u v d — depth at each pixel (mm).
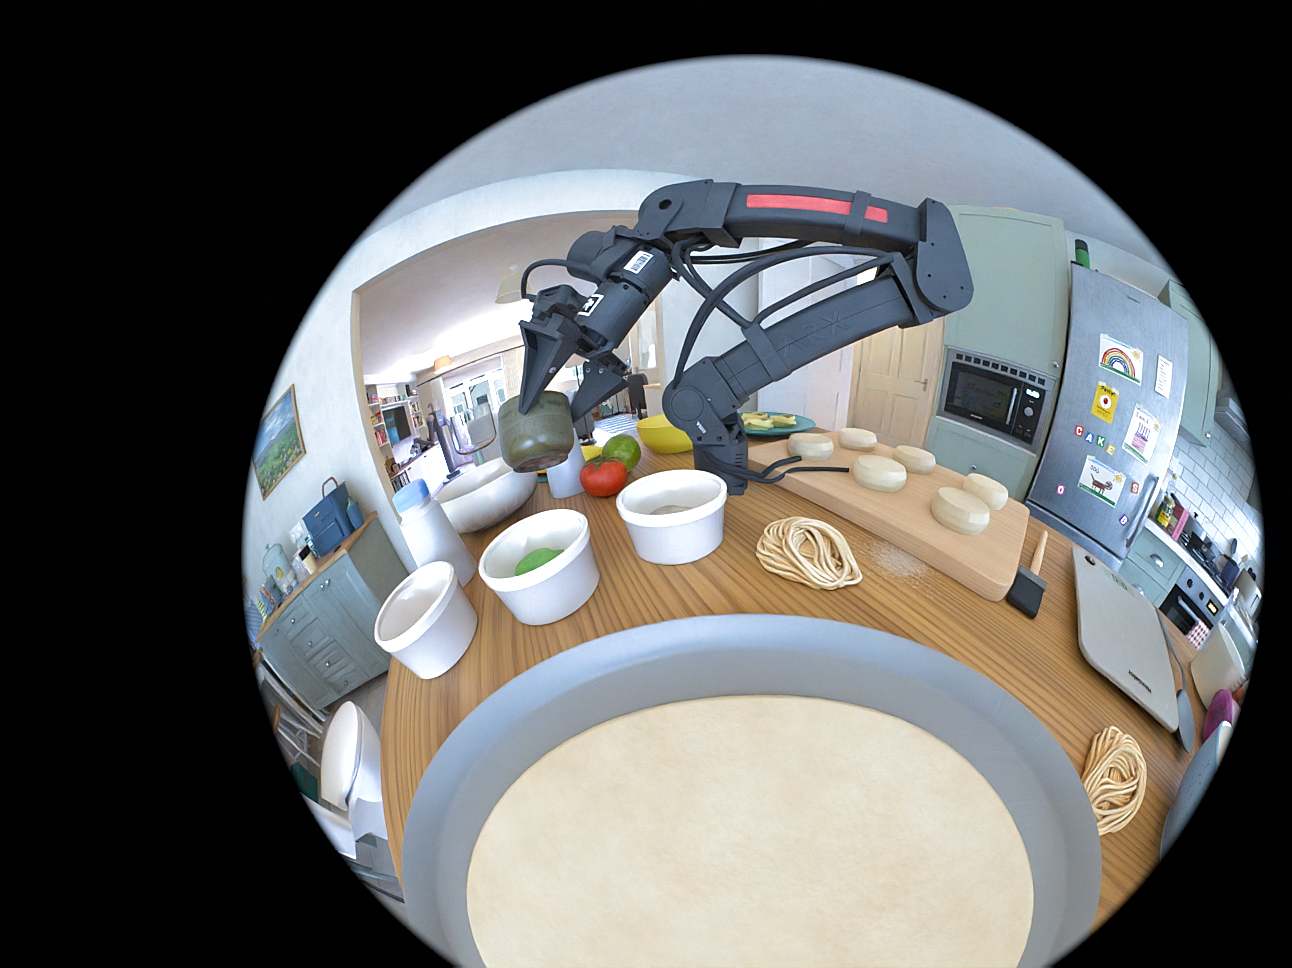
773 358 223
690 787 95
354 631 513
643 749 106
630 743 108
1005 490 271
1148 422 326
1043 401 782
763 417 566
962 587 204
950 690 129
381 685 689
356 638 526
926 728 118
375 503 682
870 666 151
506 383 4157
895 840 72
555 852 60
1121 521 573
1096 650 116
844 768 101
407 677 111
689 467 395
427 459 2994
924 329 2208
